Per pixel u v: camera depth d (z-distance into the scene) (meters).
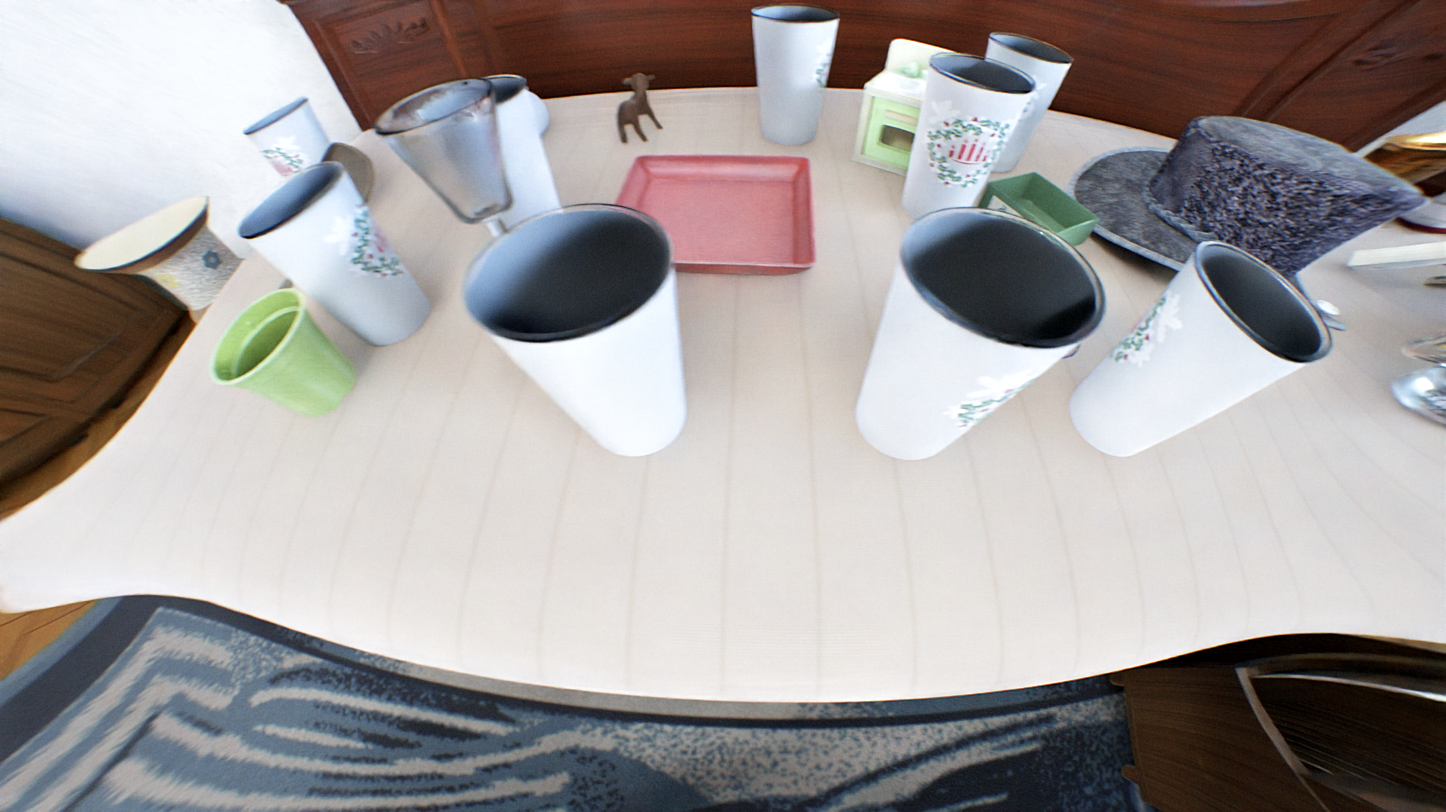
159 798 0.490
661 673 0.227
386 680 0.609
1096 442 0.276
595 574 0.250
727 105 0.564
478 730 0.576
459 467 0.289
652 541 0.259
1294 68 0.469
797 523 0.263
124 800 0.493
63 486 0.281
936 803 0.505
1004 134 0.317
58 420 0.838
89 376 0.880
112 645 0.603
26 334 0.803
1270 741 0.318
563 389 0.197
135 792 0.496
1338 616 0.206
